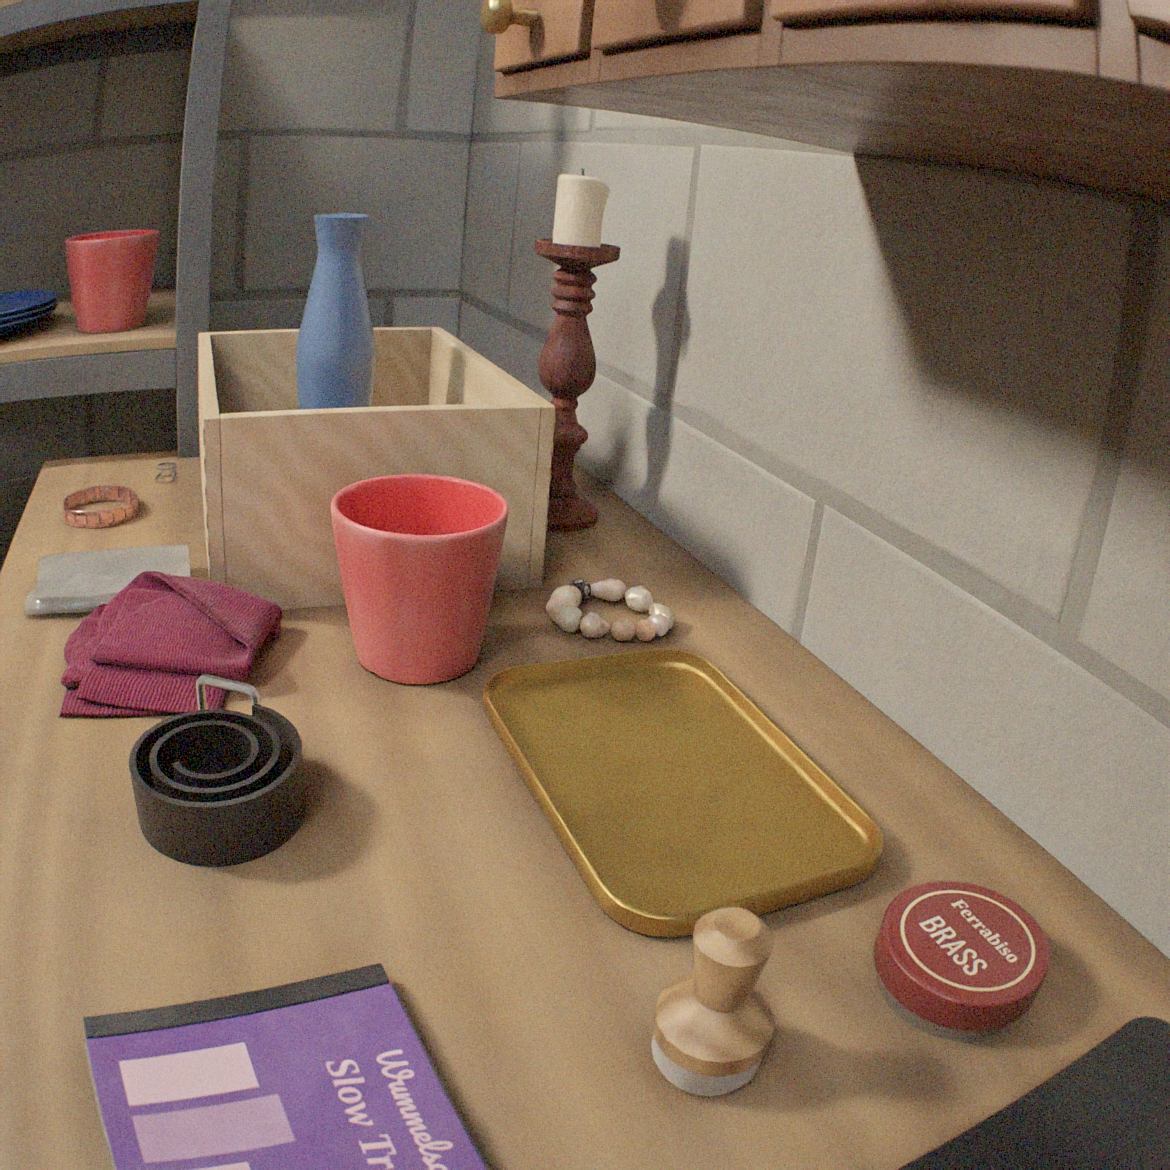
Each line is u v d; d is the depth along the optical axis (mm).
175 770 405
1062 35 155
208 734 441
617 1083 317
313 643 594
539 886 414
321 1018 316
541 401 670
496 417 645
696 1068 304
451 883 409
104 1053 275
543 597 693
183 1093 270
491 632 635
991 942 359
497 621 651
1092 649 438
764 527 707
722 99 365
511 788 479
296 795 423
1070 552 448
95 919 348
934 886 393
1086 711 441
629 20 315
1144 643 406
